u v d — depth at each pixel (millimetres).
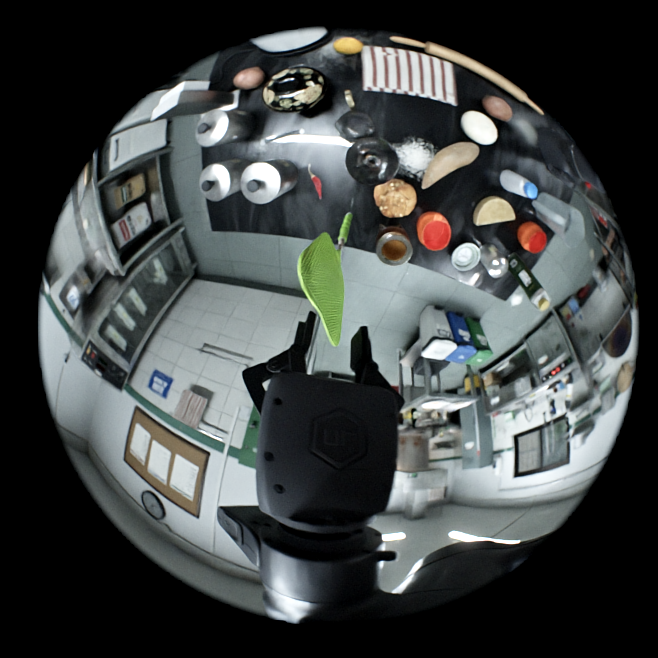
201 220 1251
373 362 167
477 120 124
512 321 1669
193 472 716
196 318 1447
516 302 1442
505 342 1999
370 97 174
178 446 789
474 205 331
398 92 147
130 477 399
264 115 213
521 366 2144
